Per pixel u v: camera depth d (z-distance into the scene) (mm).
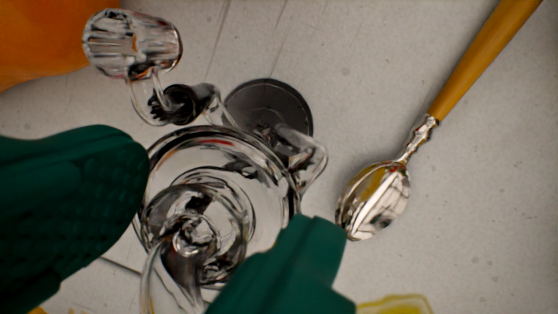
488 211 207
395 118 201
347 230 213
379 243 219
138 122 220
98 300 255
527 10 169
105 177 75
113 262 251
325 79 201
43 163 61
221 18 200
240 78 207
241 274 52
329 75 200
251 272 53
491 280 216
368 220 214
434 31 189
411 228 215
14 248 61
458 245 214
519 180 201
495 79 190
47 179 59
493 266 214
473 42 180
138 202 94
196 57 207
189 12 201
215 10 199
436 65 192
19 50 158
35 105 226
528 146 196
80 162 68
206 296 243
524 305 217
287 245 62
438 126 189
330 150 210
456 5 184
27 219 60
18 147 61
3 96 227
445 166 204
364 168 197
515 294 216
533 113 192
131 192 89
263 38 200
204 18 201
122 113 220
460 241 213
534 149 196
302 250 61
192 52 206
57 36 159
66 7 157
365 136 206
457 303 222
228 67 206
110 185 80
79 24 162
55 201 65
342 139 207
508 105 192
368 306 230
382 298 228
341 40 195
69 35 161
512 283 215
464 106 195
